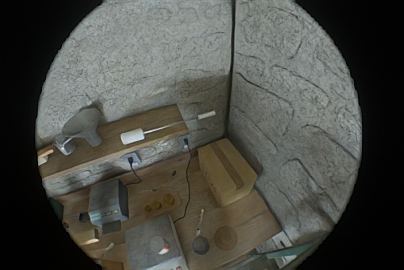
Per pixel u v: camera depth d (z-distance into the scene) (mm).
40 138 622
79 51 486
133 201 966
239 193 843
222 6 567
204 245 658
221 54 728
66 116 623
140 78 659
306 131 471
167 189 1014
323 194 457
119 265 655
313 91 398
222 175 786
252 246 728
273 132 656
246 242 746
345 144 351
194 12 553
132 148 601
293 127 531
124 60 579
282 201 723
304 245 493
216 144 943
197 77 762
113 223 813
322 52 327
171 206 921
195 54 676
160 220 784
